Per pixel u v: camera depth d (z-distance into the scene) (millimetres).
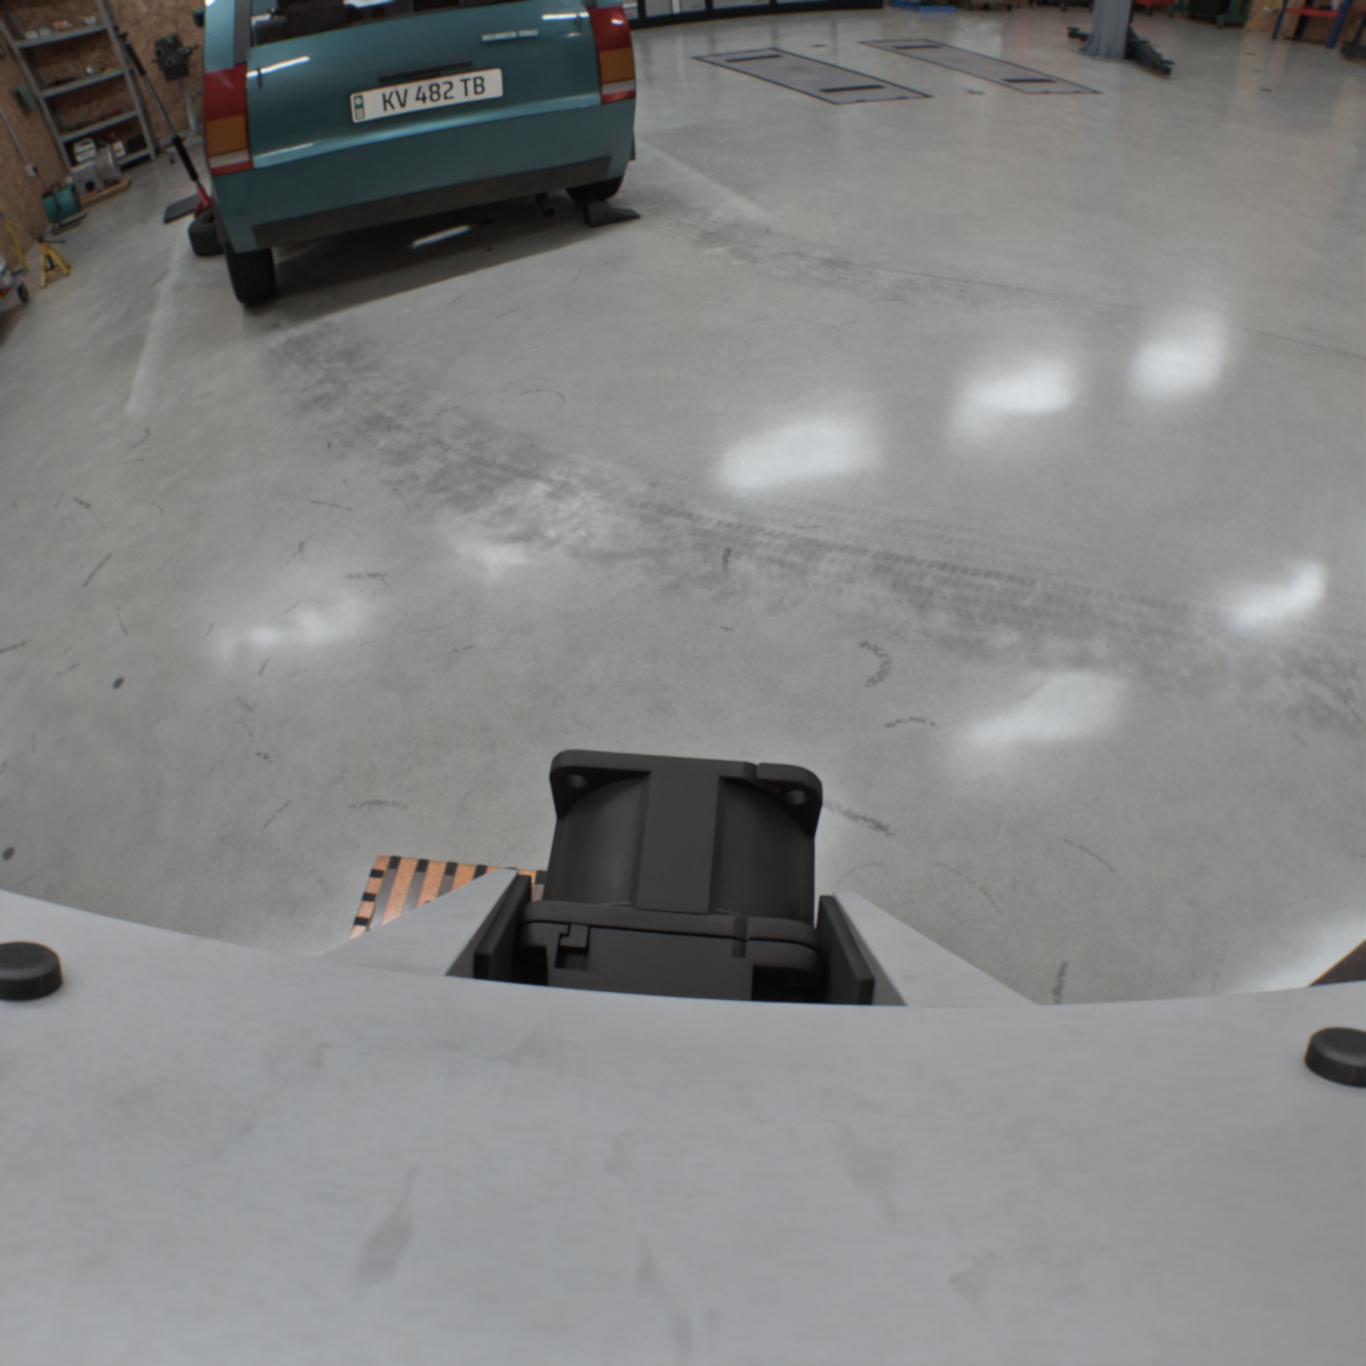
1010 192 3460
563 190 3752
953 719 1610
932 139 4051
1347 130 4669
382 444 2387
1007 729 1585
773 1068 51
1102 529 1928
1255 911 1286
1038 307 2675
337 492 2254
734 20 7487
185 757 1690
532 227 3440
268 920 1431
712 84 5183
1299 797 1415
